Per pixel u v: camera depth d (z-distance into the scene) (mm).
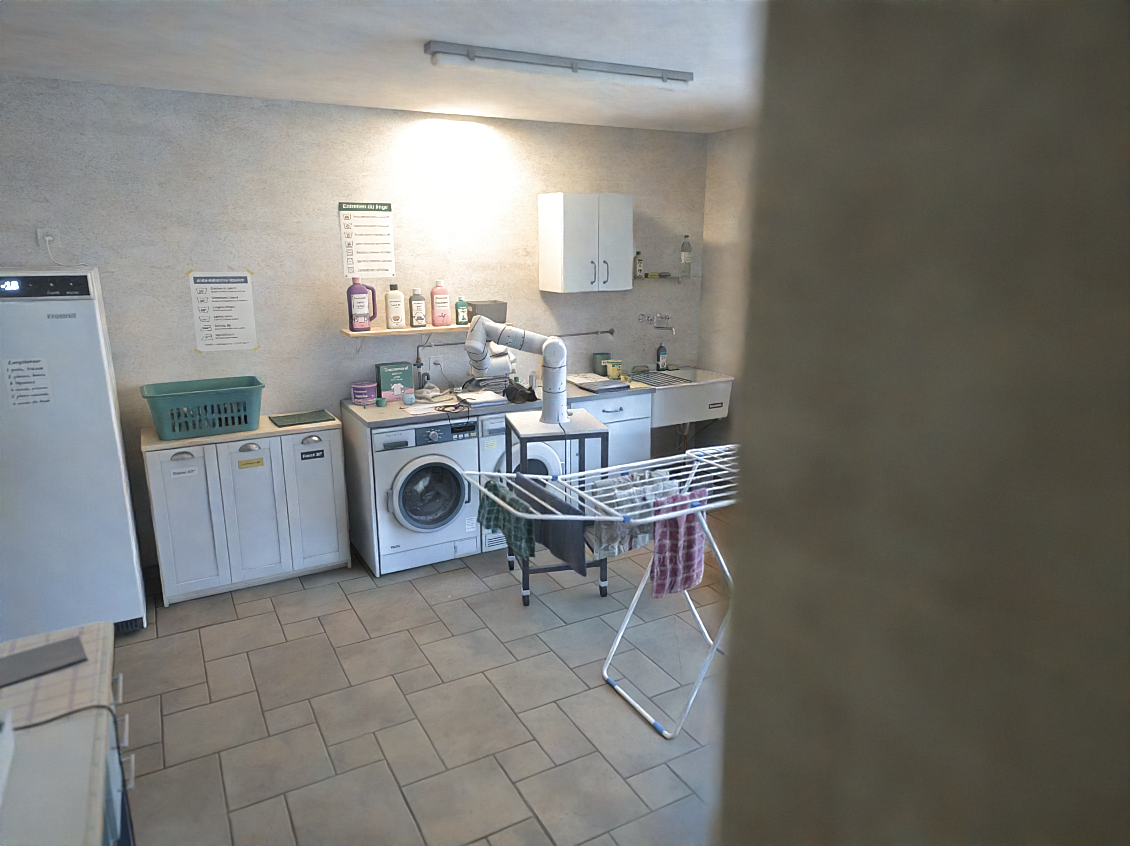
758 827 427
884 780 347
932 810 328
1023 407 273
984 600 295
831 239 334
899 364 313
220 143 3908
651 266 5347
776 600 391
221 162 3927
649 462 3142
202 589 3940
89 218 3710
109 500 3390
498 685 3181
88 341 3225
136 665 3360
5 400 3133
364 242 4351
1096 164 245
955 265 287
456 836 2394
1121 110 237
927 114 290
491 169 4630
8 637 3319
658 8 2402
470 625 3669
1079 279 253
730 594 422
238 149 3952
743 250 380
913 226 300
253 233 4067
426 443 4145
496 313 4604
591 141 4916
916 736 330
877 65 305
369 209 4326
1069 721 274
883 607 335
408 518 4144
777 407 374
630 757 2746
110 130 3678
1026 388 271
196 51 2975
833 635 362
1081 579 264
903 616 327
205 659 3398
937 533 308
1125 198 239
